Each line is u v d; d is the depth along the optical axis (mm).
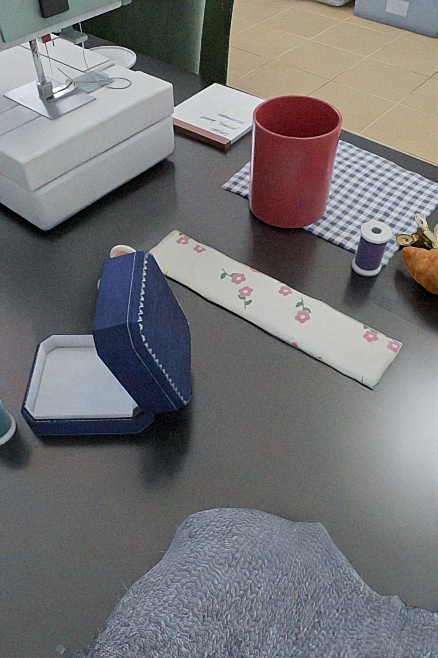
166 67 750
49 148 451
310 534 311
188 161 590
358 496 337
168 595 244
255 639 249
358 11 2792
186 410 379
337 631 272
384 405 382
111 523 326
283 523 313
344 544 318
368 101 2183
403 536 321
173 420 373
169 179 567
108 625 259
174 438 364
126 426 356
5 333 425
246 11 2860
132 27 908
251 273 468
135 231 510
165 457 355
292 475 347
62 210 498
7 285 461
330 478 345
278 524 308
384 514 330
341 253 490
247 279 463
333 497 337
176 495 338
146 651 221
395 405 382
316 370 402
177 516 329
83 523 325
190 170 578
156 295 325
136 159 542
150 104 518
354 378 397
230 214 527
